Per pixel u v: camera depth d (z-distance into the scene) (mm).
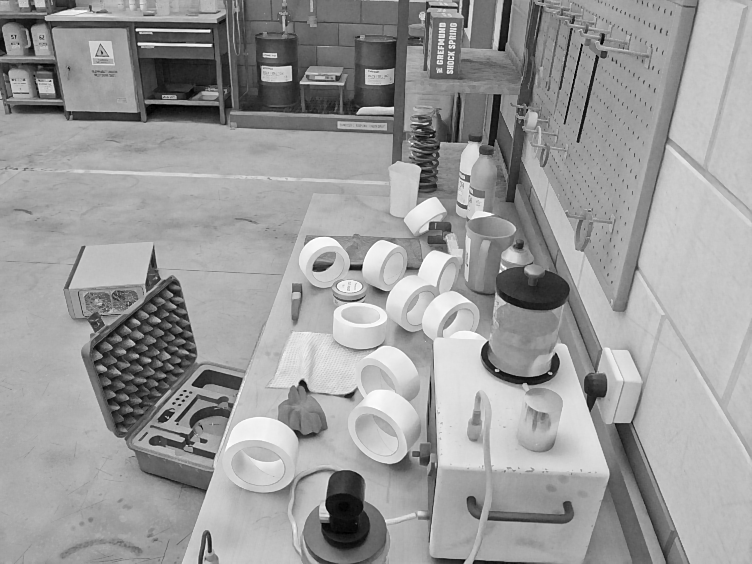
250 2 5761
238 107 5626
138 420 2206
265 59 5554
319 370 1246
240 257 3572
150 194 4320
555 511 817
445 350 997
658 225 920
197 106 6257
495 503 816
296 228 3912
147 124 5713
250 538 908
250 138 5415
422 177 2074
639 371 965
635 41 984
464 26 4081
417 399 1181
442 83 1876
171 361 2389
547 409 784
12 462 2211
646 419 927
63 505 2059
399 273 1529
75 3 5834
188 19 5270
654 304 922
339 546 542
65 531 1972
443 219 1873
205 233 3823
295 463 960
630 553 894
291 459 944
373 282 1483
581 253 1312
